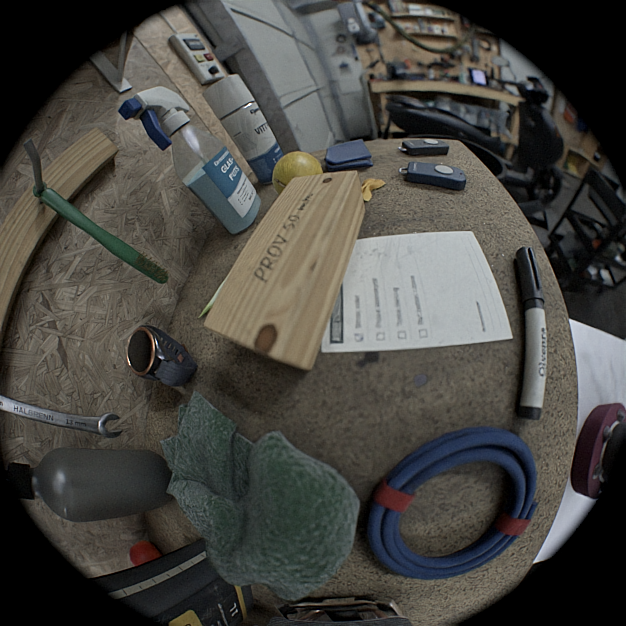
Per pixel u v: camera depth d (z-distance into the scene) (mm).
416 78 735
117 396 150
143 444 169
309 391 130
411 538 61
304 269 107
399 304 130
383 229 161
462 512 57
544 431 52
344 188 126
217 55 151
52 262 76
